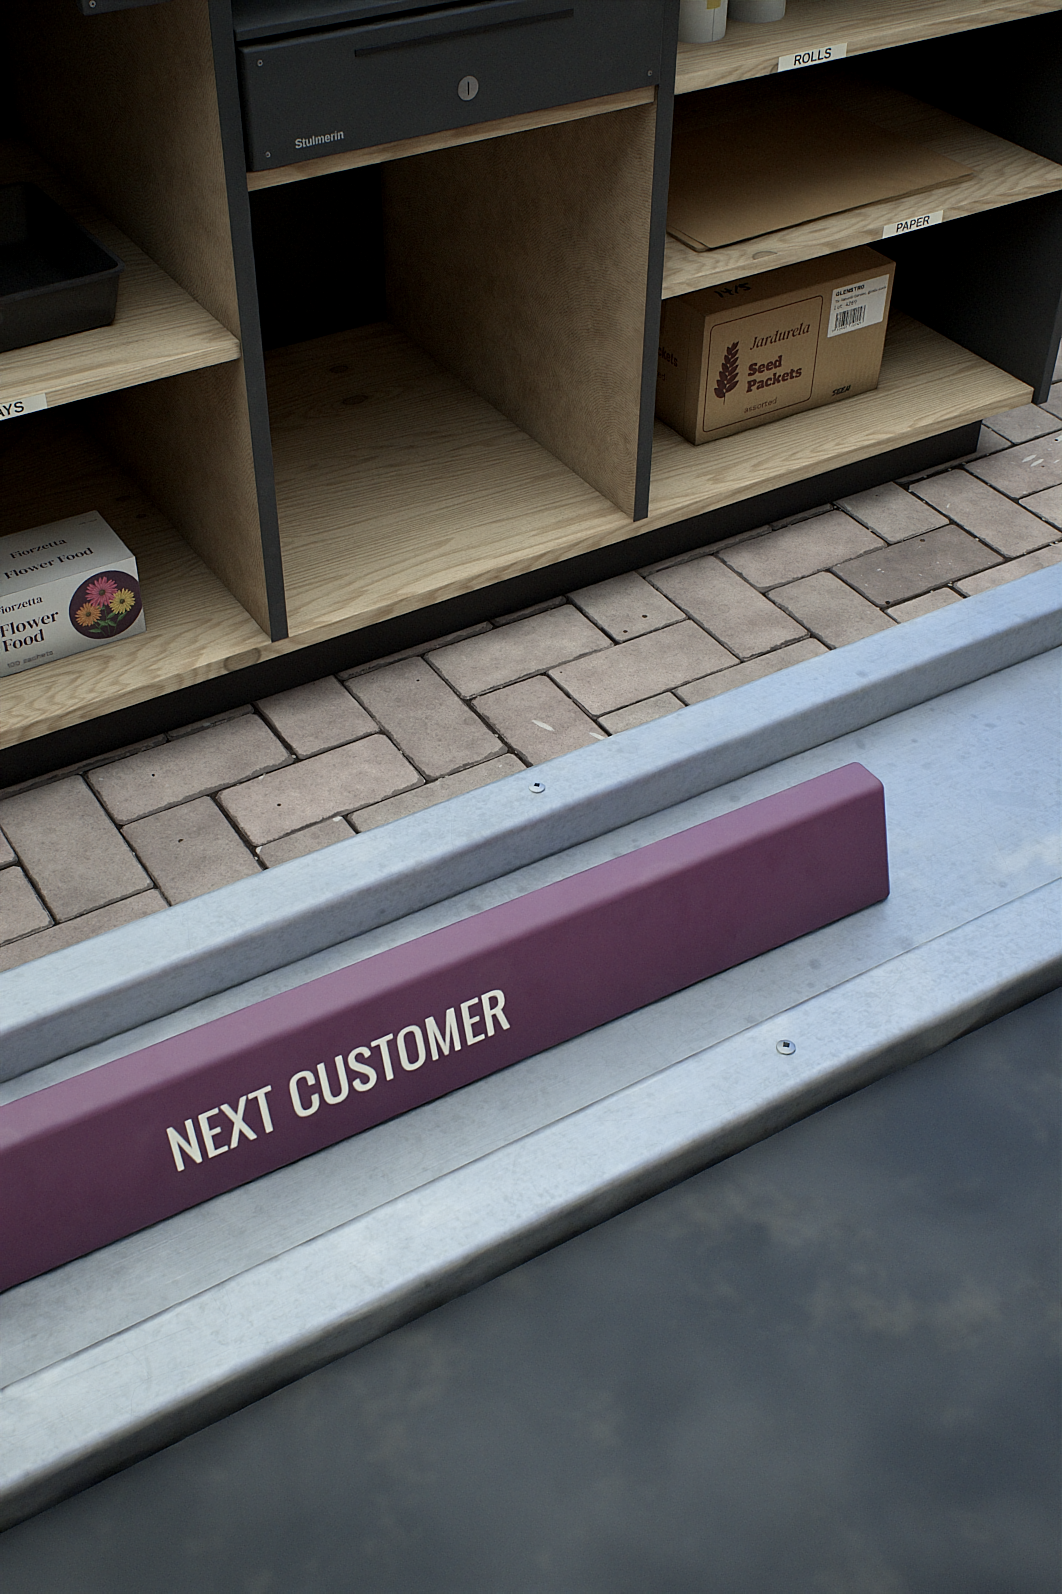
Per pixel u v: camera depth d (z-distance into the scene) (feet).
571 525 6.982
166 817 6.232
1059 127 7.244
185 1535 1.344
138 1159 1.544
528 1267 1.524
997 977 1.730
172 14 5.236
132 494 7.134
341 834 6.170
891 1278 1.518
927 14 6.475
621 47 5.736
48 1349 1.484
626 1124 1.590
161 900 5.920
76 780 6.382
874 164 7.240
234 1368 1.408
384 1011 1.620
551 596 7.235
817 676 2.091
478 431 7.530
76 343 5.636
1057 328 7.651
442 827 1.887
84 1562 1.328
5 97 6.832
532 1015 1.706
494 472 7.280
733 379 7.328
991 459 8.116
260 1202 1.596
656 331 6.514
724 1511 1.361
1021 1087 1.677
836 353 7.559
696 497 7.145
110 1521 1.352
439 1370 1.449
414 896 1.867
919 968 1.737
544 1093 1.693
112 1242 1.564
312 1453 1.394
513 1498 1.368
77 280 5.525
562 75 5.679
